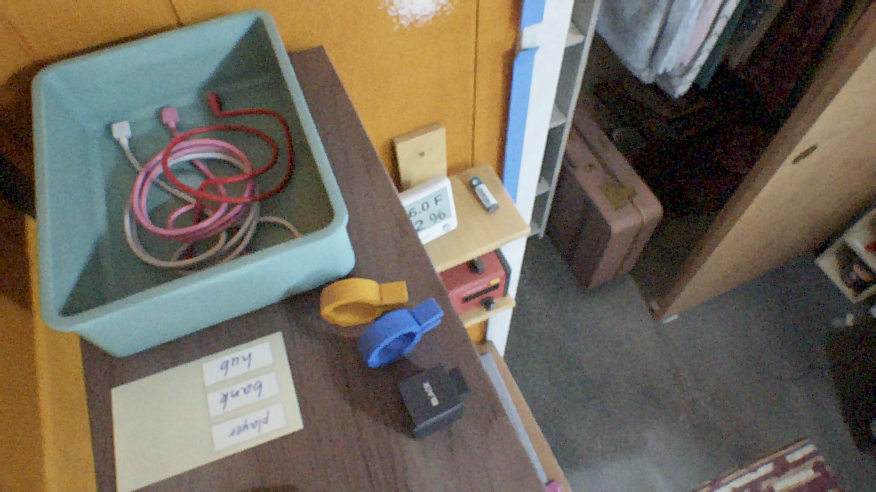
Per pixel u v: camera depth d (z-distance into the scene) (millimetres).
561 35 595
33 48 395
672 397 1944
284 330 342
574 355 2033
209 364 332
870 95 1158
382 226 378
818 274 2162
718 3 1302
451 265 653
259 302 340
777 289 2136
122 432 314
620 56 1557
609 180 1857
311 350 335
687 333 2060
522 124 682
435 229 646
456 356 330
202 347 339
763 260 1972
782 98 1853
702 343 2039
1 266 354
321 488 296
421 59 552
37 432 325
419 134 628
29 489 300
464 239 661
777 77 1827
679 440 1872
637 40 1457
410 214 610
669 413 1917
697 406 1926
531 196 850
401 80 563
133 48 390
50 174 339
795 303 2105
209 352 337
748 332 2054
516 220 672
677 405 1930
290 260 316
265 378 326
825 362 1988
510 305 845
